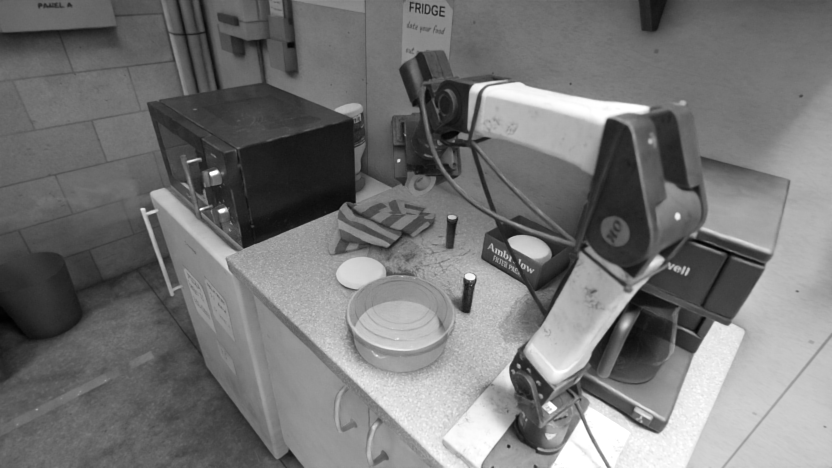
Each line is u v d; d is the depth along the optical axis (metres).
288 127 1.046
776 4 0.635
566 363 0.485
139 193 2.169
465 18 1.010
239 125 1.044
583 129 0.381
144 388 1.699
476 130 0.492
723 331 0.817
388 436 0.776
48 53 1.710
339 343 0.754
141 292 2.162
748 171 0.622
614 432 0.614
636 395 0.645
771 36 0.651
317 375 0.925
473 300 0.862
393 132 0.689
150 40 1.936
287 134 1.007
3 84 1.654
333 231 1.054
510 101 0.448
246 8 1.500
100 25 1.710
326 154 1.108
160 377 1.745
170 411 1.620
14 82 1.674
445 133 0.576
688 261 0.504
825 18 0.605
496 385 0.674
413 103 0.598
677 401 0.682
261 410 1.317
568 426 0.563
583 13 0.825
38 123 1.776
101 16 1.700
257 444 1.526
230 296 1.086
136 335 1.926
